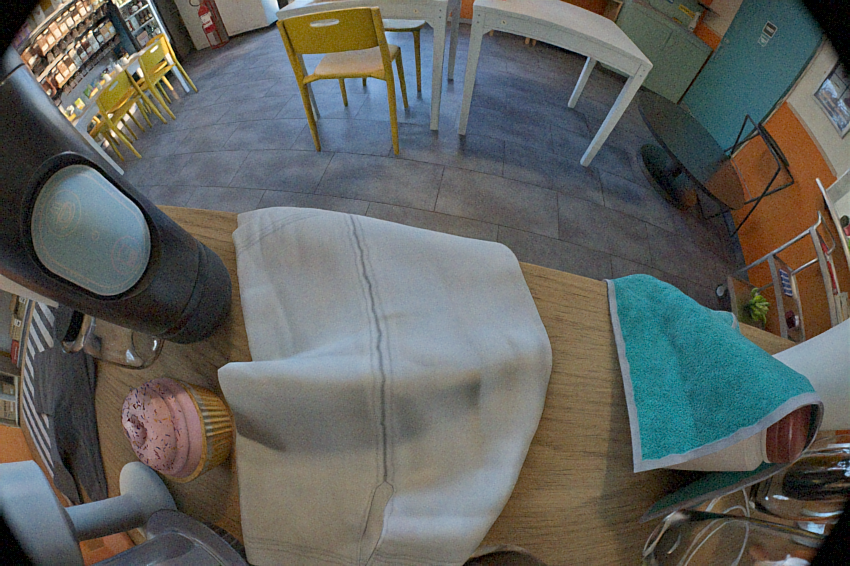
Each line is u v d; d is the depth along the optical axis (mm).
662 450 92
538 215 1240
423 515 97
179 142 1503
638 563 93
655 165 1358
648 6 991
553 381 144
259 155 1381
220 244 171
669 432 95
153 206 86
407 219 1219
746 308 928
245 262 160
